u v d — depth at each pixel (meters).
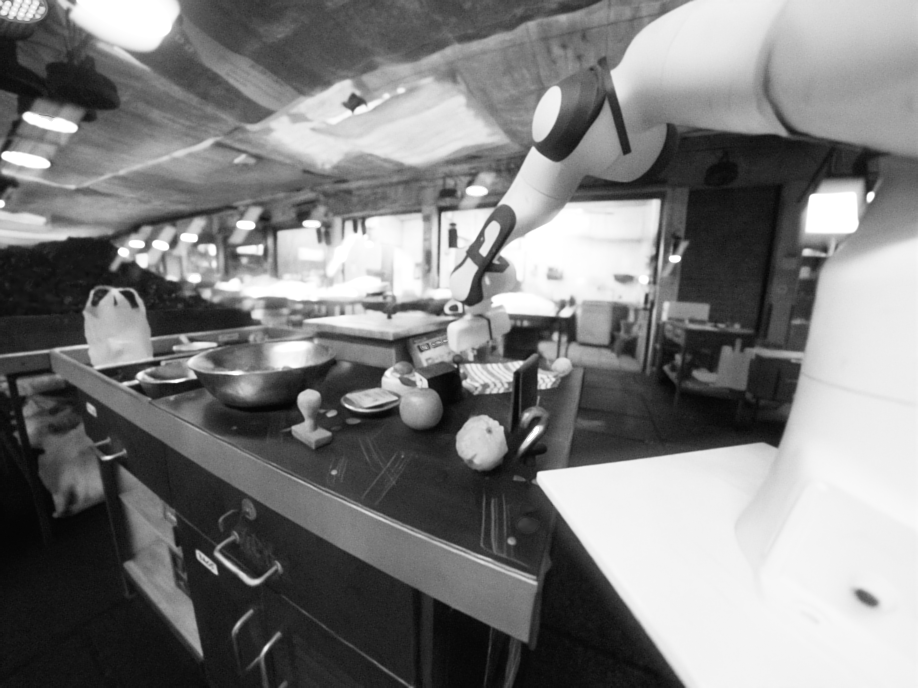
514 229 0.574
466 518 0.292
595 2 1.438
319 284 5.865
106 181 4.361
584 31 1.651
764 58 0.174
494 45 1.826
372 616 0.339
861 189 0.196
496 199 4.561
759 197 3.330
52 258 1.279
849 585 0.144
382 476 0.355
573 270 6.401
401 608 0.315
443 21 1.622
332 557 0.356
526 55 1.894
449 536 0.269
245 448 0.396
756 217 3.367
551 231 6.494
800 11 0.131
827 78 0.128
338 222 6.083
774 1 0.184
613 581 0.197
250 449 0.394
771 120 0.190
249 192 5.277
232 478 0.415
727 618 0.164
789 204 3.103
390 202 4.862
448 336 0.862
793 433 0.196
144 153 3.371
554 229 6.462
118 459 0.703
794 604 0.164
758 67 0.183
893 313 0.145
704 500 0.268
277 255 7.239
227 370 0.580
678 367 2.951
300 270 7.925
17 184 2.917
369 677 0.361
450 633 0.373
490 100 2.466
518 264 6.618
